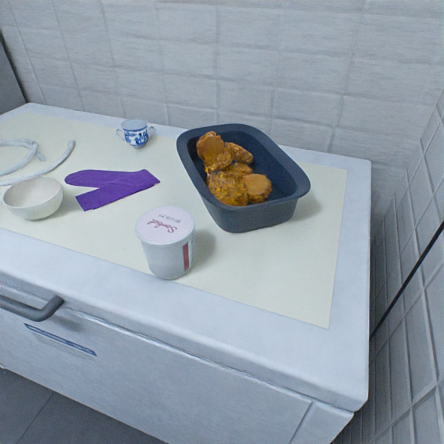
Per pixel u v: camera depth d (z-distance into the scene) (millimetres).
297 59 895
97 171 836
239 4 859
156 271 559
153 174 835
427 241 674
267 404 547
